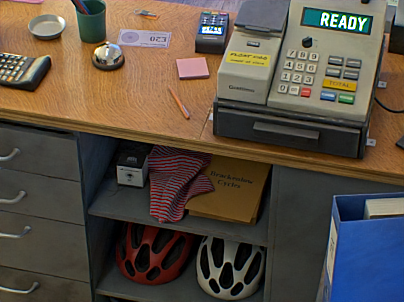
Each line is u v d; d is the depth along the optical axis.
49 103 2.548
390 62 2.680
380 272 2.161
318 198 2.516
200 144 2.454
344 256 2.116
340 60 2.410
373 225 2.064
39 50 2.714
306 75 2.397
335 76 2.386
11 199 2.769
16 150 2.635
